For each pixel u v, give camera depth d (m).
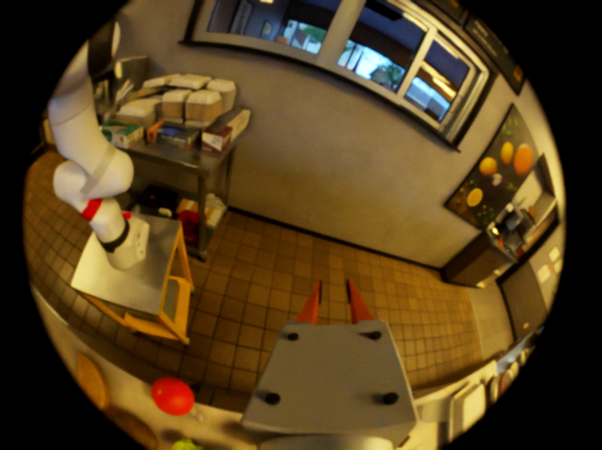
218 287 1.304
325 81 1.006
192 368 0.868
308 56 0.919
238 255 1.538
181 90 0.842
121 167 0.322
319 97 1.082
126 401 0.161
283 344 0.094
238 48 0.830
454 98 0.946
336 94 1.056
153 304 0.475
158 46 0.790
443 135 1.152
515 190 1.188
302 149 1.346
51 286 0.620
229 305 1.246
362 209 1.662
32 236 0.650
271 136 1.296
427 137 1.140
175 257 1.325
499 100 0.741
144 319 0.772
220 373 0.912
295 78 1.010
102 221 0.359
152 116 0.812
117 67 0.651
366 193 1.545
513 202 1.329
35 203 0.805
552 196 1.090
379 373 0.064
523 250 2.256
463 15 0.403
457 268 1.948
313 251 1.817
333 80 0.996
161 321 0.519
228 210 1.806
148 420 0.156
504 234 1.780
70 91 0.117
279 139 1.307
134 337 0.827
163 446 0.125
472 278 1.996
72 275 0.802
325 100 1.092
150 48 0.785
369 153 1.307
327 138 1.270
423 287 1.954
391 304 1.664
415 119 1.016
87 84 0.152
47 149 1.217
